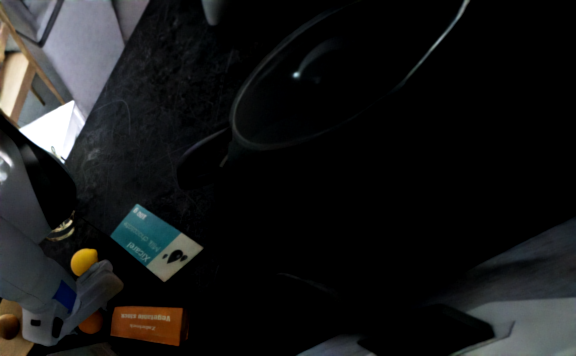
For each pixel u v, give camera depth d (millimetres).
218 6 277
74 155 487
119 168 407
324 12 233
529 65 163
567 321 84
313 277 237
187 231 325
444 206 185
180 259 323
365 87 172
